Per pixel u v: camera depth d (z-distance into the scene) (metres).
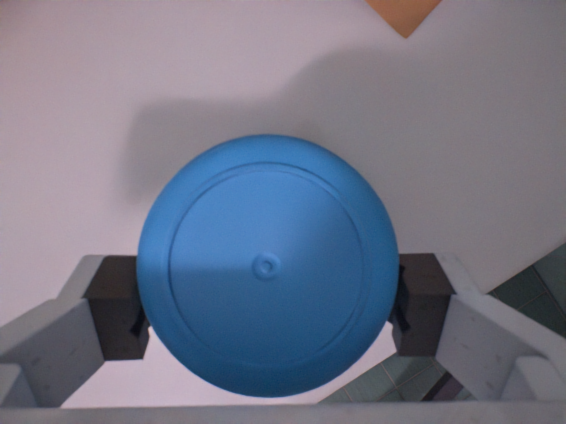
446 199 0.178
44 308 0.083
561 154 0.178
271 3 0.181
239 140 0.083
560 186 0.178
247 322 0.079
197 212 0.080
